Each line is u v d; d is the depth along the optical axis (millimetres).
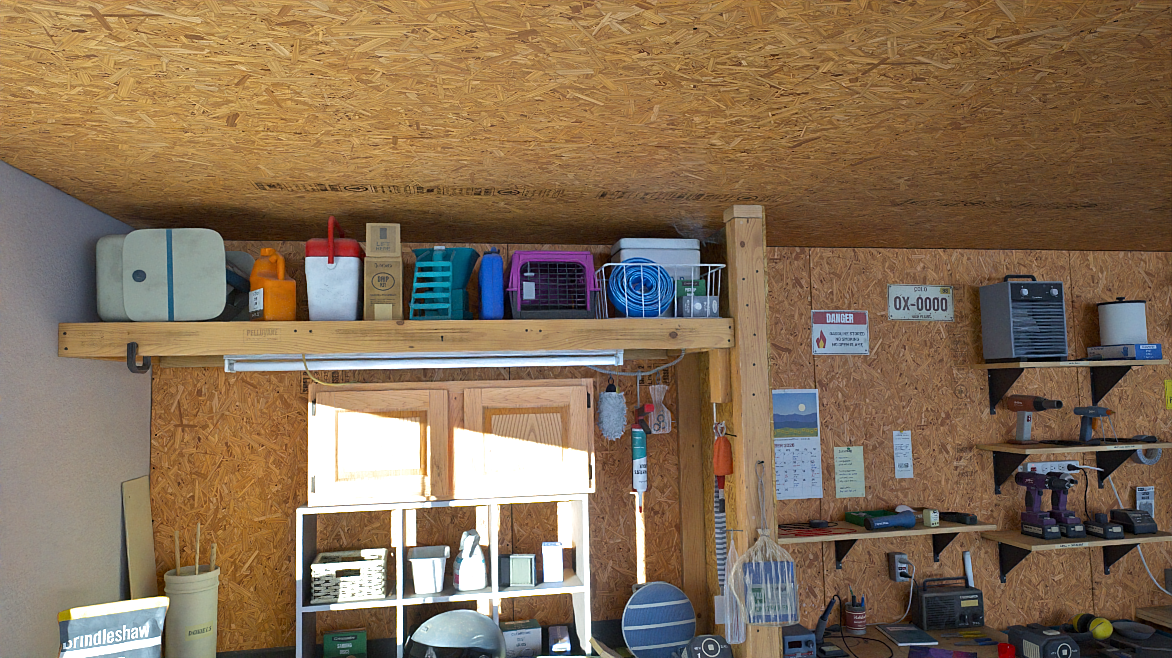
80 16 1083
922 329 3151
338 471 2383
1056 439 3229
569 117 1536
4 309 1736
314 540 2552
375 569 2400
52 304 1948
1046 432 3222
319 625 2631
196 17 1094
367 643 2637
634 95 1427
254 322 2064
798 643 2639
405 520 2596
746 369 2282
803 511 2993
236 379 2642
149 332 2014
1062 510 3046
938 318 3167
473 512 2757
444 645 2159
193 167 1816
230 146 1668
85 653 1765
